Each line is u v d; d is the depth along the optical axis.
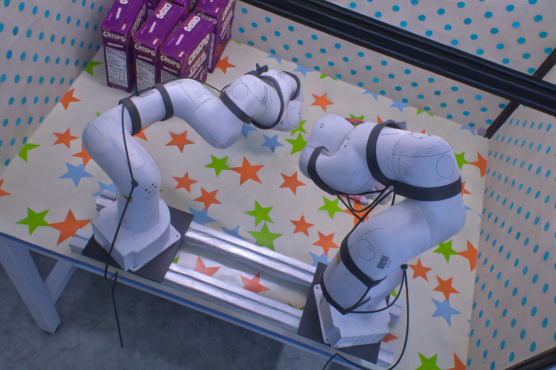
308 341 1.166
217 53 1.489
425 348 1.212
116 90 1.429
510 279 1.153
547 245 1.056
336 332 1.084
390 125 0.869
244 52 1.601
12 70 1.125
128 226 1.067
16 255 1.325
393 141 0.787
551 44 1.328
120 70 1.364
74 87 1.407
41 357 1.795
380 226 0.735
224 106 1.038
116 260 1.121
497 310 1.159
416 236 0.738
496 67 0.487
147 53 1.279
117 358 1.838
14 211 1.194
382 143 0.802
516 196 1.276
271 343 1.968
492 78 0.481
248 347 1.944
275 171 1.390
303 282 1.209
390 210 0.758
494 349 1.110
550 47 1.335
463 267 1.347
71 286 1.938
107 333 1.875
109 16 1.275
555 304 0.956
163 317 1.942
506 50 1.377
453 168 0.751
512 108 1.497
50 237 1.178
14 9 1.057
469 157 1.552
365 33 0.482
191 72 1.341
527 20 1.297
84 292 1.935
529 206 1.192
